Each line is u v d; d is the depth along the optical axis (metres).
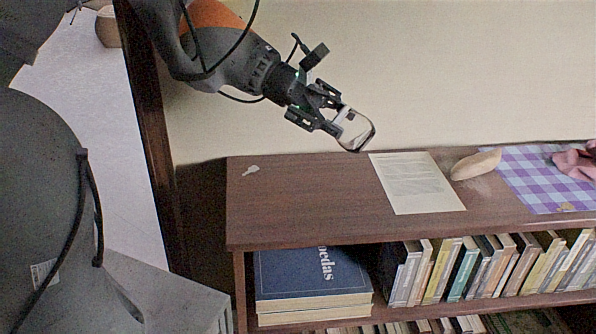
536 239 1.131
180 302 0.742
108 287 0.618
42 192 0.419
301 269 1.127
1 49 0.466
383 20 0.967
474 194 1.019
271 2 0.912
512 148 1.187
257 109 1.062
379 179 1.054
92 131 2.662
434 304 1.171
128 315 0.656
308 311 1.092
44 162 0.419
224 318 0.758
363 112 1.106
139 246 1.911
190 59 0.742
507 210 0.976
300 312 1.090
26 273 0.459
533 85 1.121
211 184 1.185
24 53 0.481
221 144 1.111
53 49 3.700
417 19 0.975
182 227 1.245
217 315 0.724
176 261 1.333
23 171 0.403
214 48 0.747
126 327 0.641
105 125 2.724
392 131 1.154
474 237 1.136
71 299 0.531
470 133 1.191
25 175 0.404
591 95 1.164
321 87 0.827
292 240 0.881
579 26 1.036
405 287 1.109
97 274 0.584
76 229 0.465
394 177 1.061
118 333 0.622
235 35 0.755
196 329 0.701
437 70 1.060
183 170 1.145
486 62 1.063
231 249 0.874
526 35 1.033
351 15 0.951
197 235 1.294
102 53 3.663
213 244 1.325
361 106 1.095
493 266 1.104
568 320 1.535
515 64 1.077
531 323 1.515
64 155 0.442
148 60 0.937
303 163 1.097
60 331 0.537
